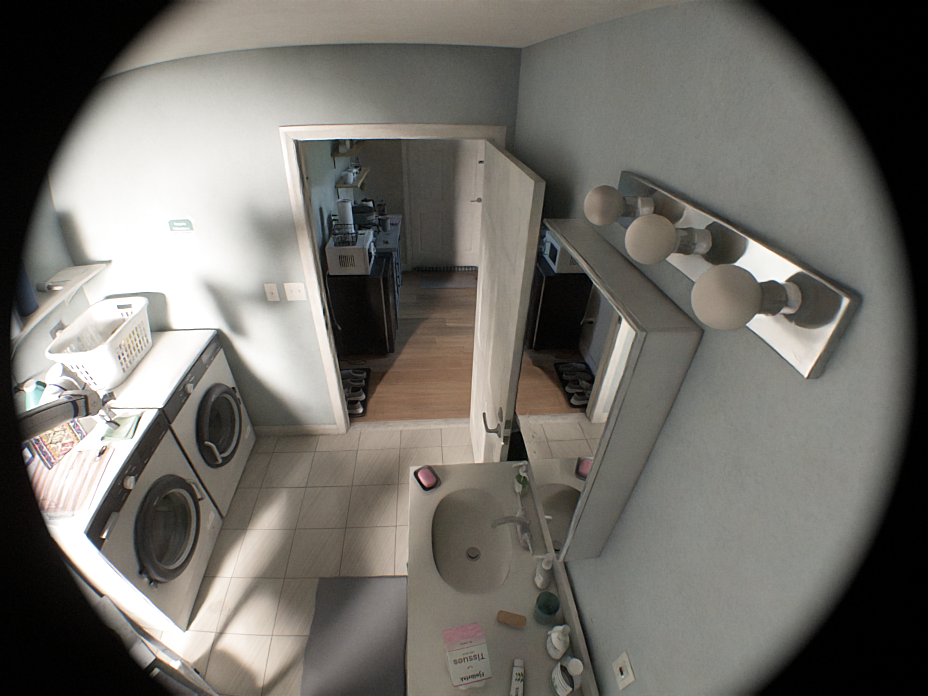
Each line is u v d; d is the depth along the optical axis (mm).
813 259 419
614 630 939
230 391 2406
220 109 1707
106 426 1627
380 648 1799
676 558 698
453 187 4987
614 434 750
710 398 617
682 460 691
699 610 619
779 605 448
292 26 1067
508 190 1442
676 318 656
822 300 390
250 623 1843
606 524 944
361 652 1778
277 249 2133
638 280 779
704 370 631
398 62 1688
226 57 1584
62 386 1230
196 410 2082
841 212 373
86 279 1837
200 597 1918
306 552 2196
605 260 860
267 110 1739
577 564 1213
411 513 1537
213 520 2173
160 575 1575
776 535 471
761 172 487
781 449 472
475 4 811
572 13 838
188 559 1811
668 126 689
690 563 655
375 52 1654
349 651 1777
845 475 375
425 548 1420
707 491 620
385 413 3166
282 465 2702
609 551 987
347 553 2209
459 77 1747
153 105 1643
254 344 2464
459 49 1679
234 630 1803
